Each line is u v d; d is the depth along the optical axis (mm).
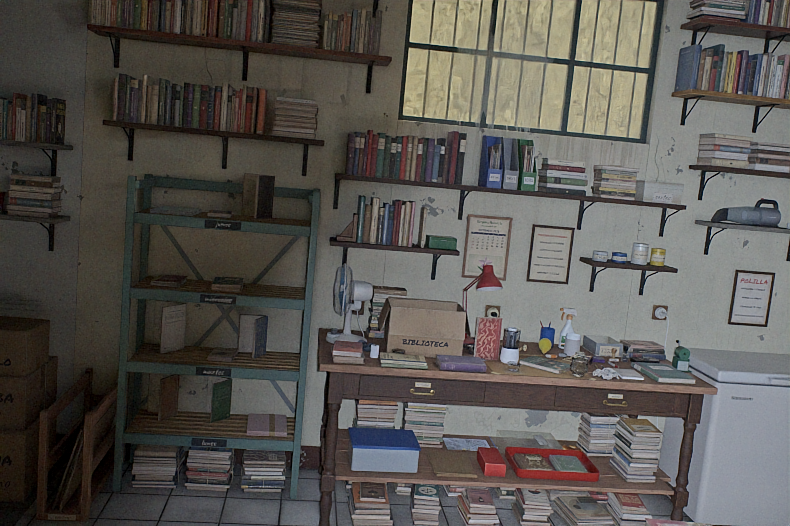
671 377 3844
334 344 3760
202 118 3933
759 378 4000
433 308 4150
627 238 4467
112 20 3818
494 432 4541
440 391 3716
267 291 4052
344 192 4264
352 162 4038
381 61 3997
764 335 4636
